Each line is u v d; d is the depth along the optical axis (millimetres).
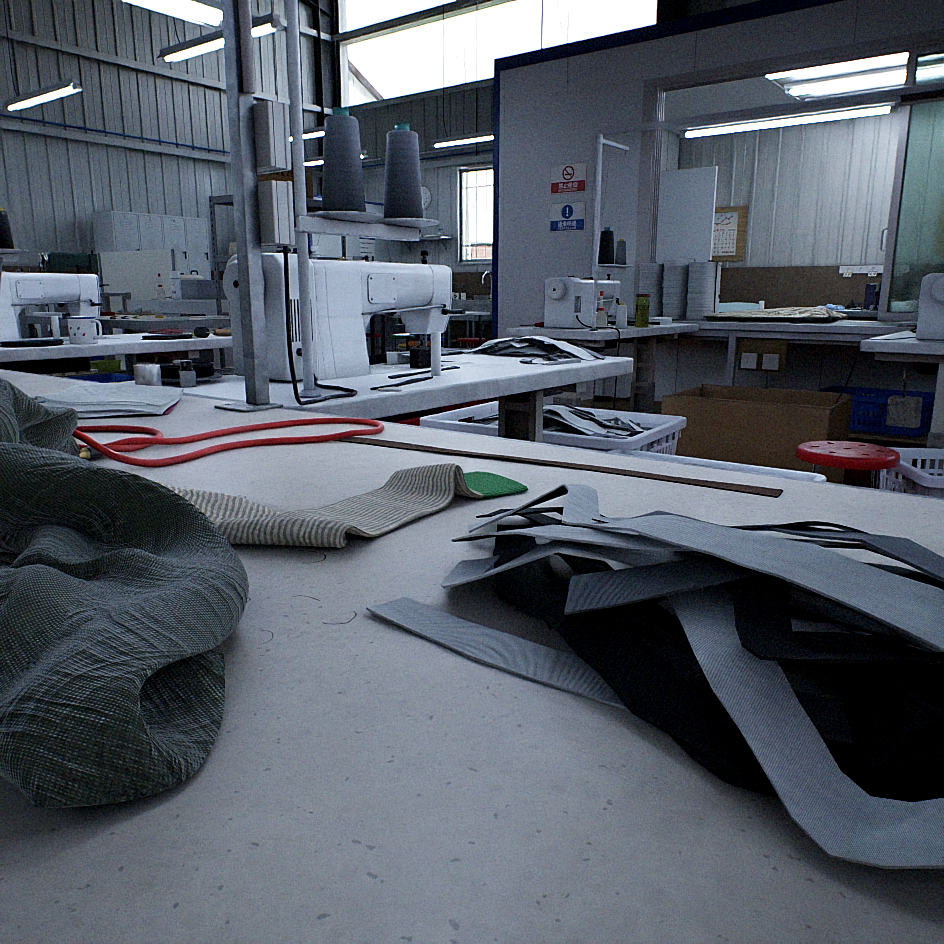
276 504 610
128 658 283
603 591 350
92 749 252
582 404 5280
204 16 2793
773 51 4715
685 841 236
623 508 601
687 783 264
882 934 202
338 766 273
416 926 204
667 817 247
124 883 219
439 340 1636
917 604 272
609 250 3595
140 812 249
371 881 220
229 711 309
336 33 11080
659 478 692
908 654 271
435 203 10577
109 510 444
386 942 199
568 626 348
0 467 418
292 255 1484
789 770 247
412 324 1898
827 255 7748
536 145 5797
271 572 462
